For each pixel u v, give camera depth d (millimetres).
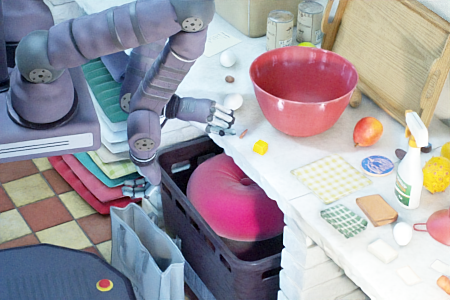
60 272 3168
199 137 3409
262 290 3005
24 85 2377
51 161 3998
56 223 3755
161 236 3331
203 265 3181
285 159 2774
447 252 2495
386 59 2992
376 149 2823
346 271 2484
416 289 2389
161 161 3314
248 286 2974
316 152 2804
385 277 2419
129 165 3772
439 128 2914
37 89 2368
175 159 3344
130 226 3500
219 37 3269
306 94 2973
